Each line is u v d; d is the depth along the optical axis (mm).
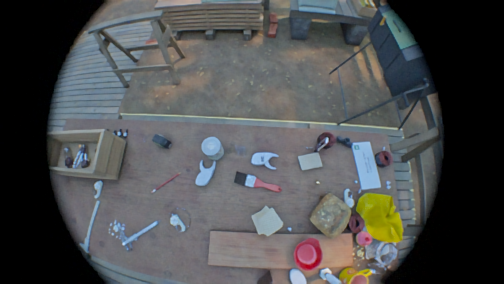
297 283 633
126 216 768
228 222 751
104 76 2102
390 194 758
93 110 1916
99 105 1936
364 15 1722
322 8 1757
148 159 865
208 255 705
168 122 934
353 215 704
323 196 774
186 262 696
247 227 741
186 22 2075
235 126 911
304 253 668
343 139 838
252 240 705
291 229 731
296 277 641
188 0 1876
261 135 888
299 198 775
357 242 673
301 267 629
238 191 796
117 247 718
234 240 708
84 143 876
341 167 816
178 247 719
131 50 1933
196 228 746
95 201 794
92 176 751
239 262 677
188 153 868
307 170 818
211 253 692
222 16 1985
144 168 849
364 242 649
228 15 1968
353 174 802
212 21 2055
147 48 1922
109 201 794
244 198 784
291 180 804
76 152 859
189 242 726
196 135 901
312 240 650
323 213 673
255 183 791
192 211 772
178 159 859
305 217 746
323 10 1743
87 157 846
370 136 865
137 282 1284
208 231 740
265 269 679
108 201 794
